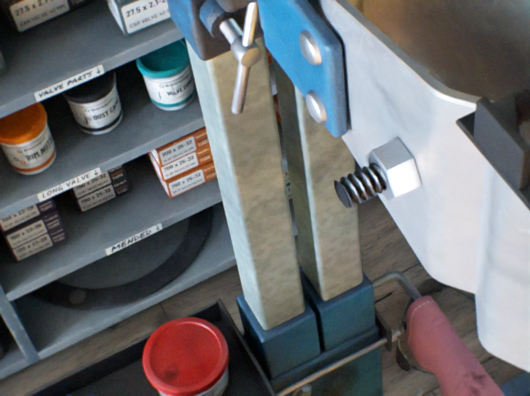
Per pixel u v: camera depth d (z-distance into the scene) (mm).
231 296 1745
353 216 889
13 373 1703
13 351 1683
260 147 773
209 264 1736
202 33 663
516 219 353
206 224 1773
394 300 1709
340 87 436
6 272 1566
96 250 1572
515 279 379
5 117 1411
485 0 420
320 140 799
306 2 433
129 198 1619
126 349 988
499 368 1624
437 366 1041
